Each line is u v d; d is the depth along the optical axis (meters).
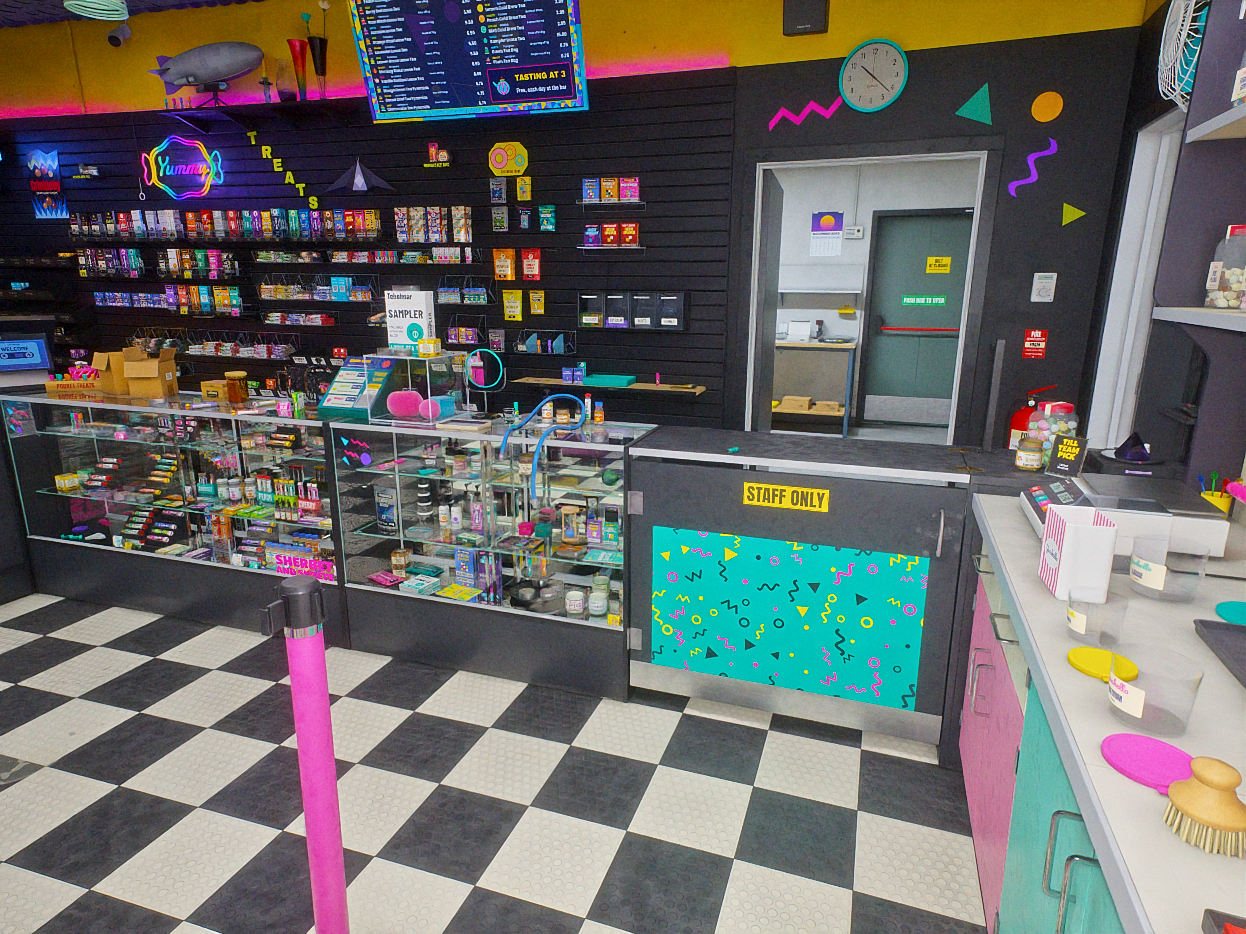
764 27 3.607
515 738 2.466
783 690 2.457
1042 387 3.567
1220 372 1.852
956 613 2.215
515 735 2.482
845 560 2.290
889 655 2.314
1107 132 3.269
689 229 3.916
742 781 2.264
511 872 1.921
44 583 3.569
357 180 4.469
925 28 3.397
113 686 2.790
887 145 3.536
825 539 2.297
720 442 2.514
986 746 1.815
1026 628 1.298
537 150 4.088
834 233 7.359
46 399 3.274
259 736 2.483
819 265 7.452
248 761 2.358
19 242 5.501
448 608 2.836
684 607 2.507
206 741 2.460
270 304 4.911
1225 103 1.737
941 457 2.318
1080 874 1.035
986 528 1.819
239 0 4.475
